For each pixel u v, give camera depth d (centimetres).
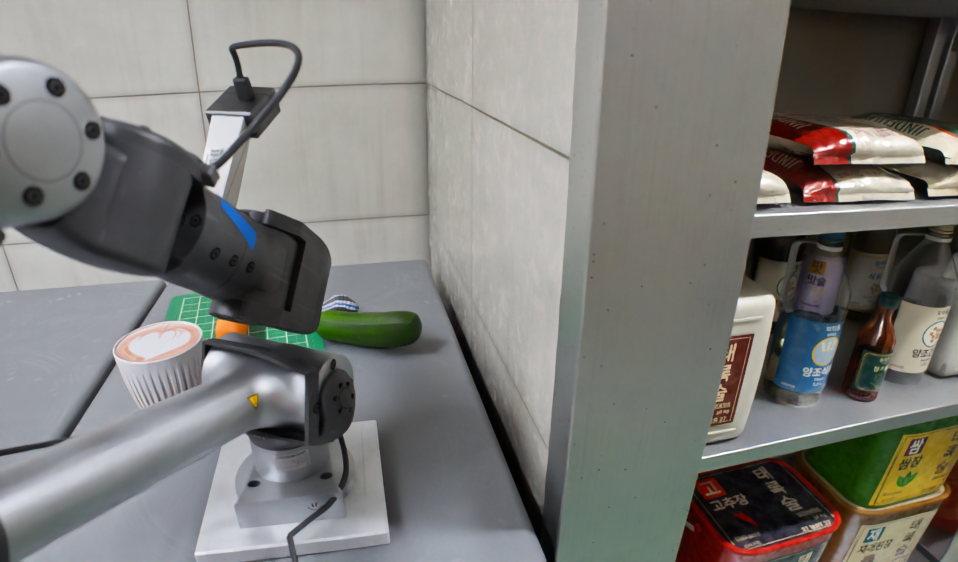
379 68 99.8
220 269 35.2
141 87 91.8
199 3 88.9
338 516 45.8
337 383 43.4
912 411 95.6
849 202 77.5
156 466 31.1
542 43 42.0
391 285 93.6
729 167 36.7
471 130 68.6
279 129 100.0
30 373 66.8
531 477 55.1
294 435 43.1
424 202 111.6
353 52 97.8
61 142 22.2
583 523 47.2
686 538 124.0
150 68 91.0
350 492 48.6
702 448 46.9
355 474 50.6
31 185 21.3
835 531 121.6
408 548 45.1
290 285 44.1
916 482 115.0
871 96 125.0
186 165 29.6
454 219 85.0
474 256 73.0
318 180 105.3
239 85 41.5
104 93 90.7
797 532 111.2
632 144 34.6
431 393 65.7
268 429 44.5
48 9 84.1
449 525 47.5
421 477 52.9
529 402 53.8
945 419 106.9
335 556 44.1
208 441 35.2
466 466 54.4
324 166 104.5
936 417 97.8
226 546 42.5
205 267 33.9
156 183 27.8
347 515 46.1
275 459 45.0
